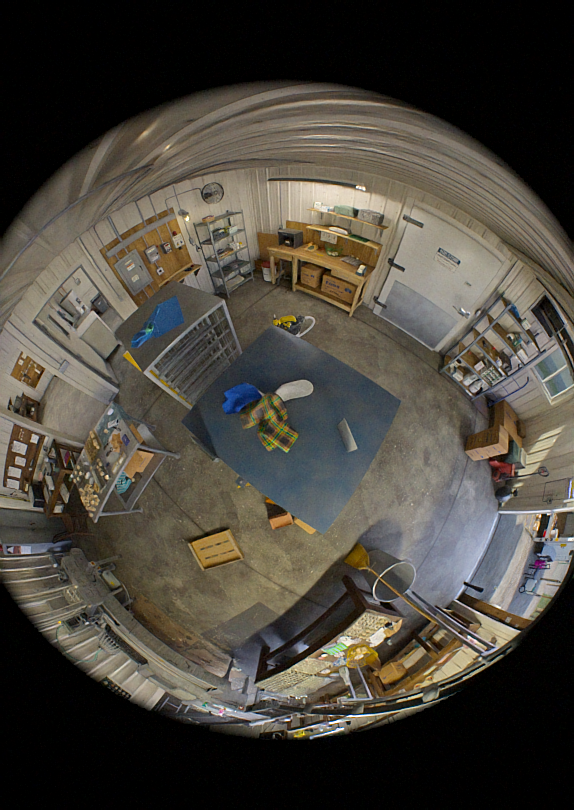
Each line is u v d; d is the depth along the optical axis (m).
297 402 0.742
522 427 1.585
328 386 0.764
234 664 0.885
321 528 0.576
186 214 1.417
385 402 0.736
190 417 0.728
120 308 1.775
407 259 1.713
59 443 1.592
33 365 1.982
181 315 0.954
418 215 1.042
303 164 1.027
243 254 3.010
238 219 2.229
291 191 1.634
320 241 2.346
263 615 1.390
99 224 0.652
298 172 1.241
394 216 1.315
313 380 0.774
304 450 0.677
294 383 0.766
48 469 1.181
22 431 0.800
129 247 1.252
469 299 1.467
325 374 0.784
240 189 1.665
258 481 0.640
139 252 1.432
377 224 1.418
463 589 1.138
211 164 0.487
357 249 2.131
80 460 1.238
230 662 0.850
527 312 0.796
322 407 0.733
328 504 0.606
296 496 0.620
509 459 1.608
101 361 2.374
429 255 1.433
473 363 1.975
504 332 1.279
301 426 0.708
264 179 1.510
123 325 0.991
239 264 2.776
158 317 0.970
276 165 1.135
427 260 1.516
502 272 0.790
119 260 1.232
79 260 0.770
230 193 1.637
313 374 0.784
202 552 1.718
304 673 0.526
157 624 1.105
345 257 2.284
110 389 2.336
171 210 1.266
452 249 1.118
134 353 0.875
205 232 2.006
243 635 1.219
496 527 1.463
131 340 0.915
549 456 0.835
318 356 0.816
